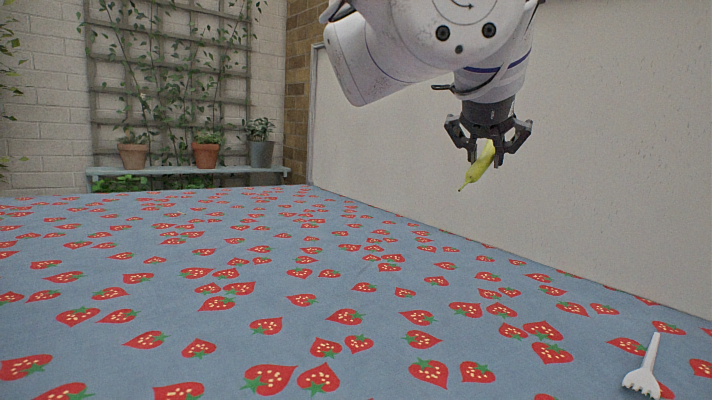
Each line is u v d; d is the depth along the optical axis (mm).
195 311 568
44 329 501
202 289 640
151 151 1996
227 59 2105
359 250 885
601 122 765
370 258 837
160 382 416
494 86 497
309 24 2075
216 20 2081
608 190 762
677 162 670
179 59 2014
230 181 2286
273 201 1342
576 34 794
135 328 515
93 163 1887
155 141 2022
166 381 418
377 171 1349
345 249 885
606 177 763
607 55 751
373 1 290
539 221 876
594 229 785
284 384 424
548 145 850
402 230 1077
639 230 722
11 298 574
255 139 2325
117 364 441
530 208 893
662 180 689
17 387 397
